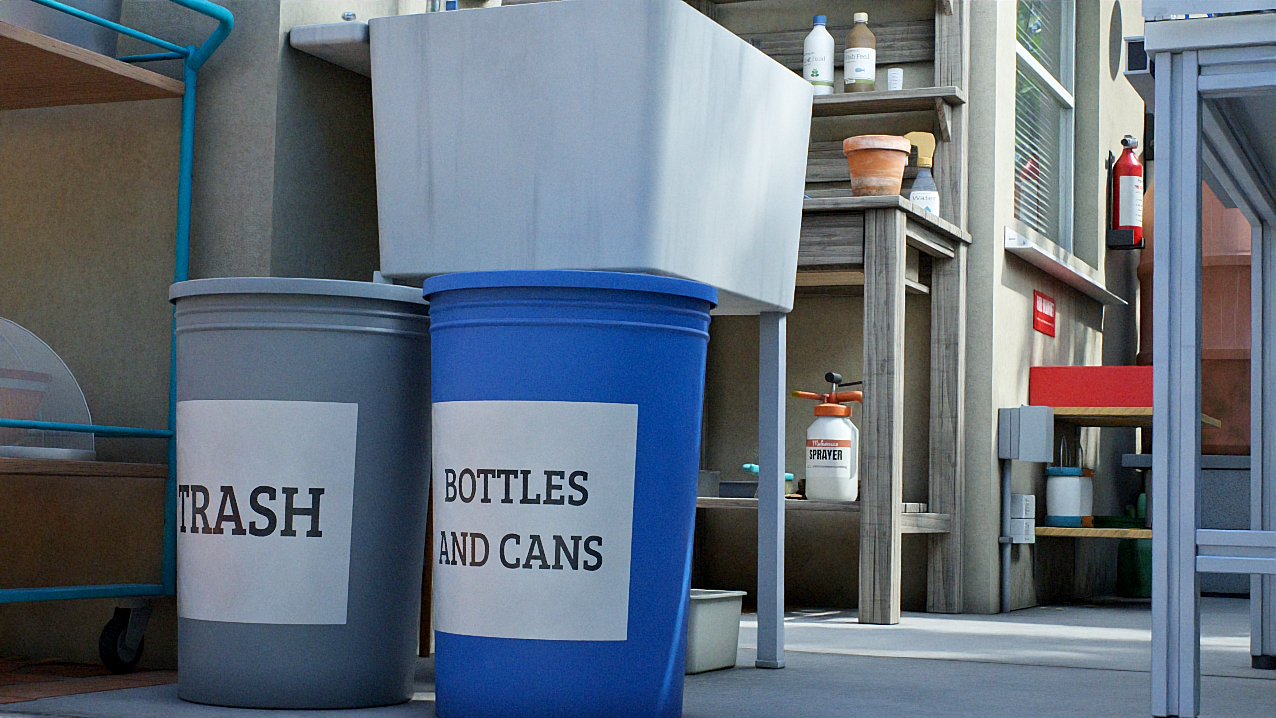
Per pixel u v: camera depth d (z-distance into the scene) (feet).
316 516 7.007
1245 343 18.882
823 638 11.495
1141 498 18.527
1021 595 15.647
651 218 7.821
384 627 7.161
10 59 7.868
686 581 6.862
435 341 6.880
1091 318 18.453
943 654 10.477
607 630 6.563
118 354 8.674
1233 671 9.842
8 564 8.835
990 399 14.772
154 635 8.479
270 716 6.771
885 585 12.977
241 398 7.032
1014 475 15.444
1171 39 7.008
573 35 7.935
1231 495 18.876
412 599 7.324
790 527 15.341
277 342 7.010
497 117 8.071
